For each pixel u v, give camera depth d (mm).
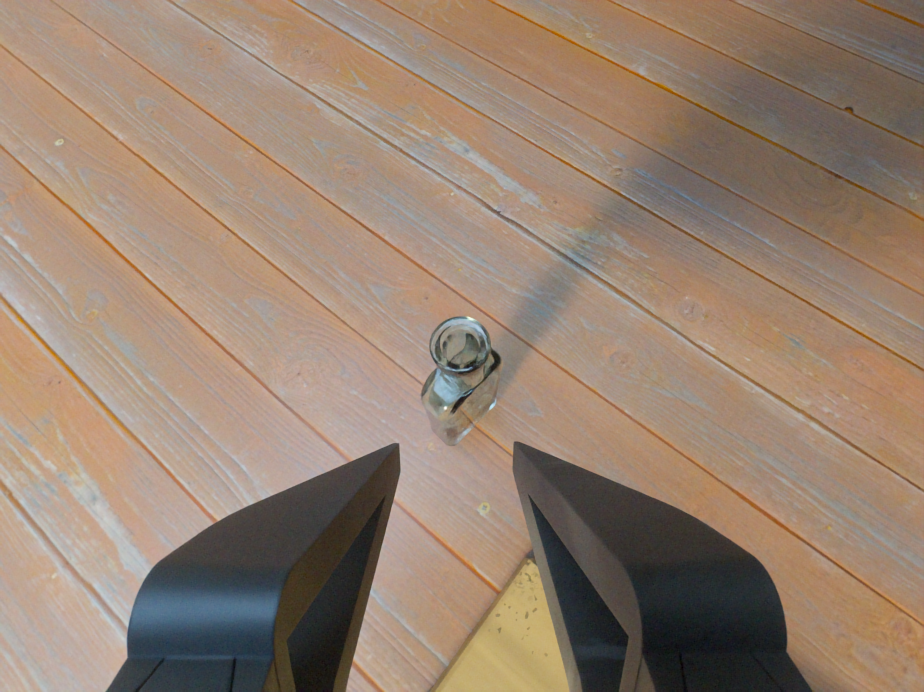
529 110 285
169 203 265
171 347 232
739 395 218
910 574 189
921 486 201
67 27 322
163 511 204
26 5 331
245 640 64
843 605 186
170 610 65
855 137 272
